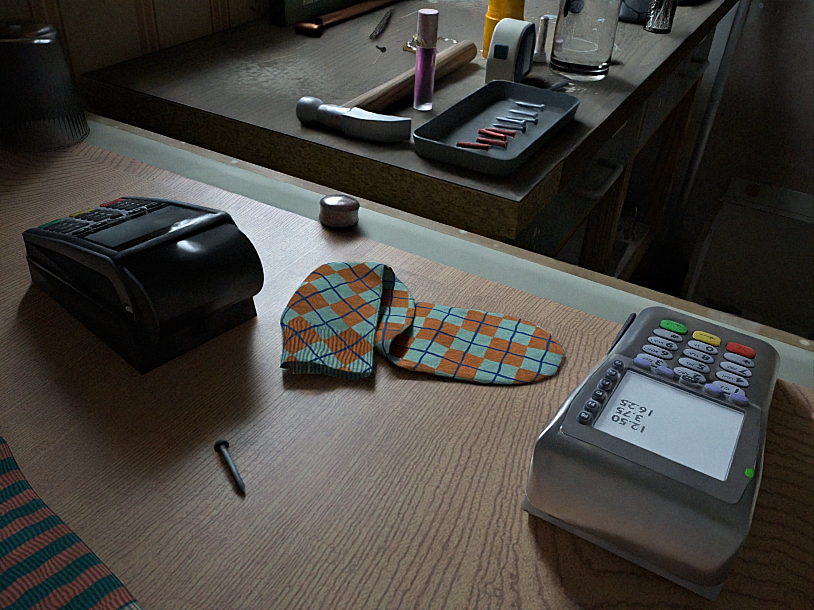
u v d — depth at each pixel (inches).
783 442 15.94
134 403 15.97
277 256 21.13
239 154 31.06
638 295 20.55
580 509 12.64
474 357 17.67
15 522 13.06
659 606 12.56
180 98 31.21
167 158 26.31
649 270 81.80
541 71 36.57
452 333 18.32
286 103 31.32
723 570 11.83
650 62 38.69
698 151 70.25
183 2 37.21
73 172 24.86
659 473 12.36
